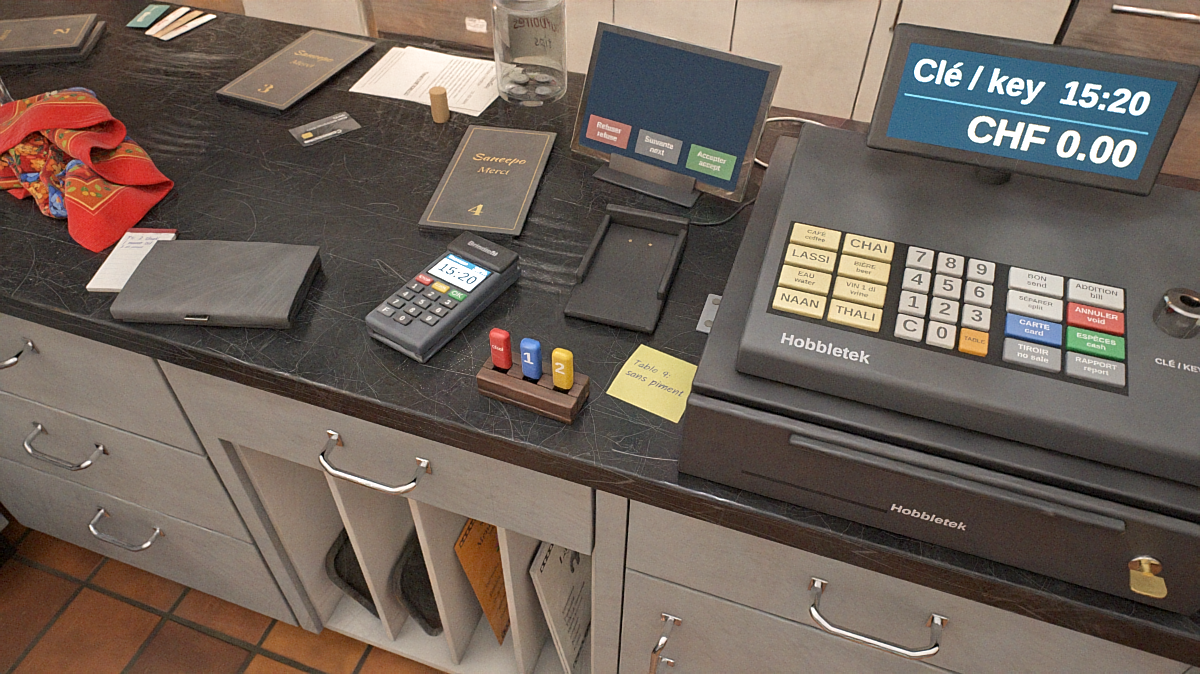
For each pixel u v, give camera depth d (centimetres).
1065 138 66.7
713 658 97.1
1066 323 63.3
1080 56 64.3
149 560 144.2
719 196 101.3
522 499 87.2
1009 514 61.5
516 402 77.2
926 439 62.1
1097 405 59.3
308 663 152.4
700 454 69.1
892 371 61.9
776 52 226.5
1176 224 68.6
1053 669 75.7
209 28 136.2
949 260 66.9
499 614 136.5
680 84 100.0
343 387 79.4
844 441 62.4
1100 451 59.2
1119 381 59.7
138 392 100.8
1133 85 63.9
